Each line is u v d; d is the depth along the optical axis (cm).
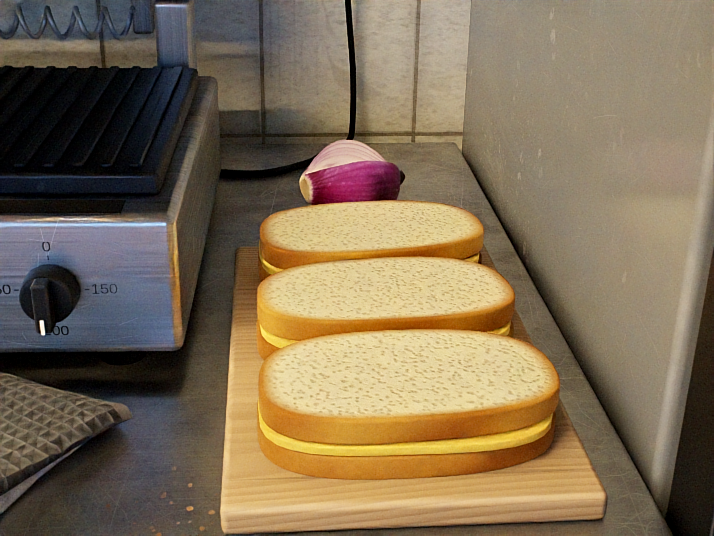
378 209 70.5
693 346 48.7
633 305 54.3
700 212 46.0
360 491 47.7
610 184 57.6
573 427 53.0
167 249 56.2
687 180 47.0
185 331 59.9
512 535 47.5
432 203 71.8
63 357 61.6
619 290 56.5
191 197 63.4
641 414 53.5
